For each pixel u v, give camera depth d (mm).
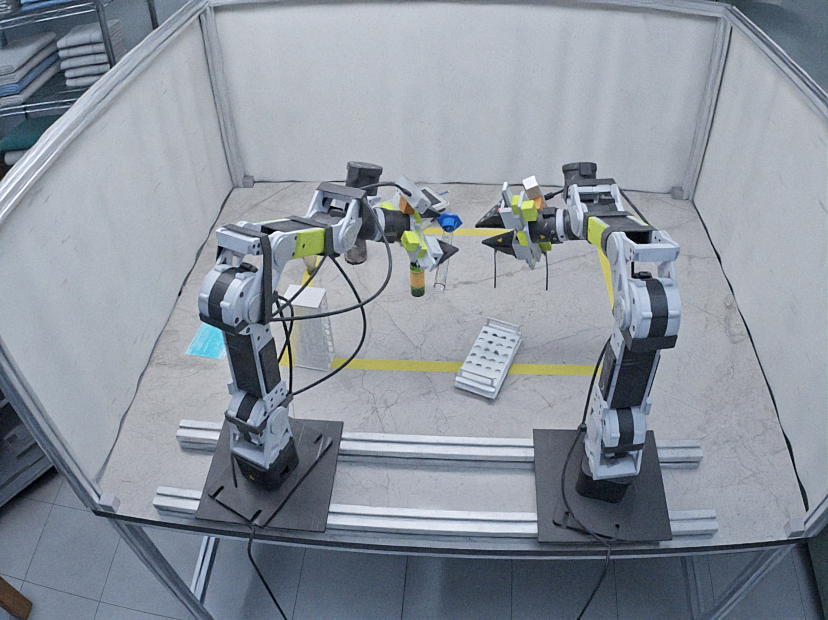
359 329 1405
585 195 1066
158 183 1371
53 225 964
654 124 1638
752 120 1323
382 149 1766
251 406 963
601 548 1011
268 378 931
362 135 1738
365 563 1788
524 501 1086
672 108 1596
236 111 1703
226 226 838
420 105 1665
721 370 1284
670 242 791
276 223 936
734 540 996
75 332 1054
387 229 1113
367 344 1372
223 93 1630
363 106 1675
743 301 1395
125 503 1086
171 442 1190
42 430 896
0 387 830
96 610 1640
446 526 1014
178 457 1165
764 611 1577
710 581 1674
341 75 1621
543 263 1554
